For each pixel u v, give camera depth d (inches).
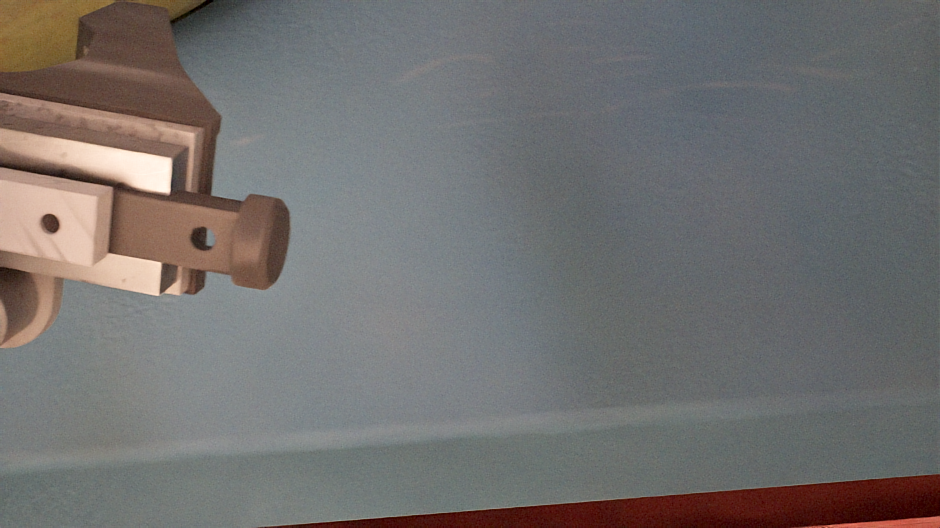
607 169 21.51
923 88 22.17
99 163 13.34
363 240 20.97
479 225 21.12
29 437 19.79
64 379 20.09
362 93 21.81
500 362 20.39
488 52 22.13
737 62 22.22
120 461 19.82
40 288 13.94
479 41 22.19
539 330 20.58
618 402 20.25
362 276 20.78
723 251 21.11
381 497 20.83
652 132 21.75
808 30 22.46
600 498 21.32
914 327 20.79
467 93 21.87
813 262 21.09
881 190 21.54
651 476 21.07
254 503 20.66
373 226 21.06
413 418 20.07
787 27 22.46
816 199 21.45
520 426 20.13
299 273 20.76
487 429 20.10
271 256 13.18
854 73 22.22
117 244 13.35
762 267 21.04
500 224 21.14
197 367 20.22
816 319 20.78
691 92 22.01
